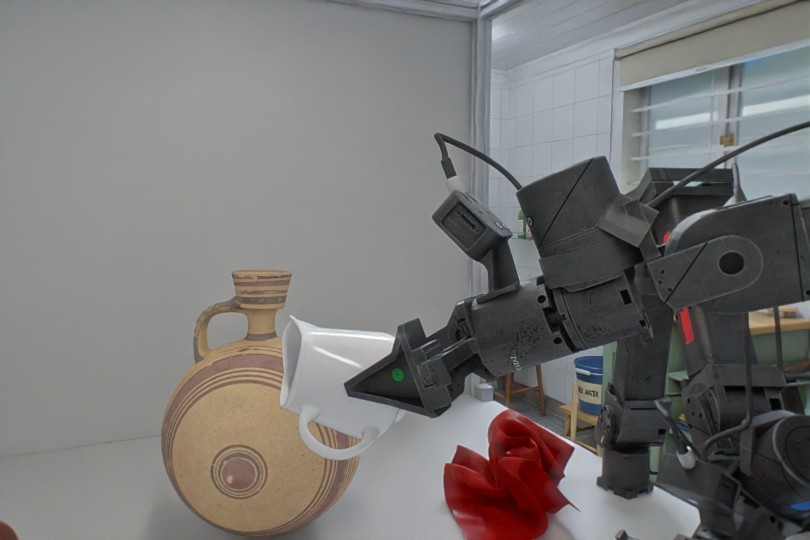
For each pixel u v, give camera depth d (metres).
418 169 1.151
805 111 2.463
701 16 2.702
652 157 3.060
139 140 0.950
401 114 1.126
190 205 0.990
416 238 1.162
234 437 0.597
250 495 0.600
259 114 1.021
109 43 0.921
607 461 0.804
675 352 2.549
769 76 2.597
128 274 0.961
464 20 1.153
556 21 2.987
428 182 1.162
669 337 0.736
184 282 0.997
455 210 0.408
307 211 1.070
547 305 0.383
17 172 0.888
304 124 1.054
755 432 0.498
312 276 1.085
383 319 1.149
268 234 1.046
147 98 0.949
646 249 0.363
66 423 0.945
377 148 1.113
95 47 0.914
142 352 0.981
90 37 0.910
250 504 0.605
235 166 1.013
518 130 4.029
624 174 3.215
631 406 0.752
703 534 0.483
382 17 1.094
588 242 0.365
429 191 1.164
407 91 1.127
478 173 1.170
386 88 1.109
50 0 0.885
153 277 0.977
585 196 0.365
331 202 1.087
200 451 0.604
